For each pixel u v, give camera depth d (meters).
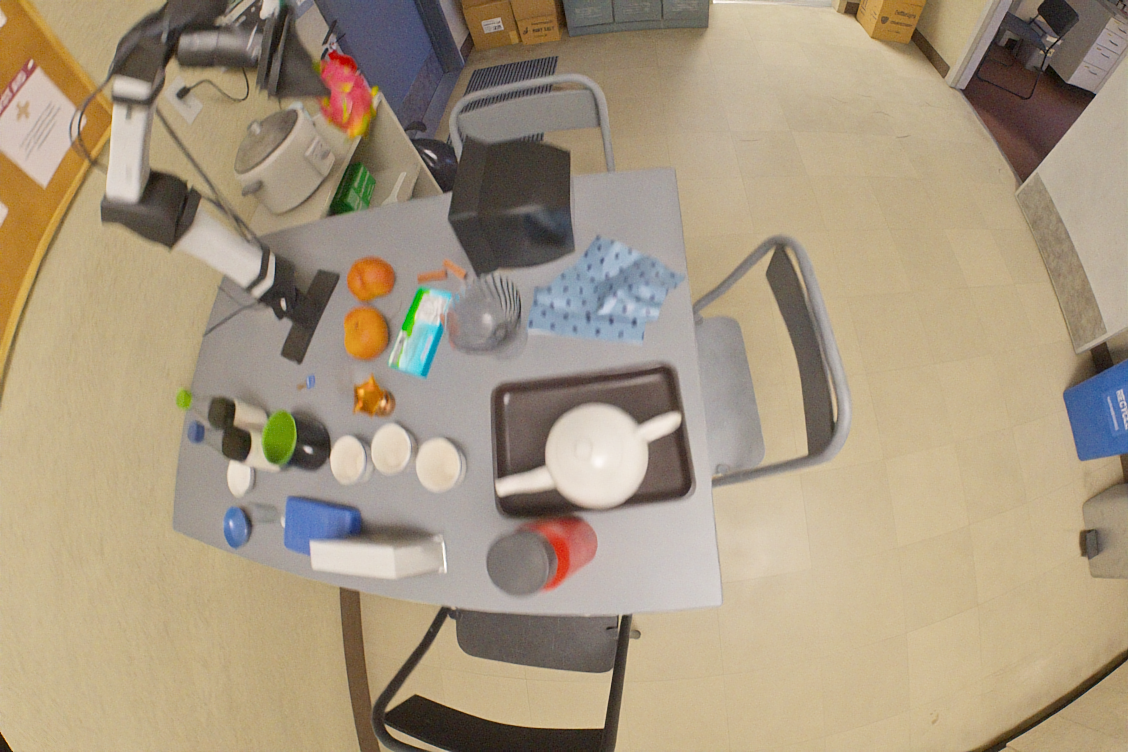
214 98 0.598
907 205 1.695
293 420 0.475
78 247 0.279
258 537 0.463
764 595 1.073
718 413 0.868
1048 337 1.417
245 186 0.656
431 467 0.525
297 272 0.695
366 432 0.562
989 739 0.748
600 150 1.812
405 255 0.704
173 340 0.537
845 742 0.831
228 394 0.573
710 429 0.854
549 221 0.594
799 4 2.534
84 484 0.244
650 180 0.769
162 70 0.189
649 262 0.671
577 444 0.430
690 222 1.634
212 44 0.223
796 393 1.344
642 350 0.627
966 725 0.796
